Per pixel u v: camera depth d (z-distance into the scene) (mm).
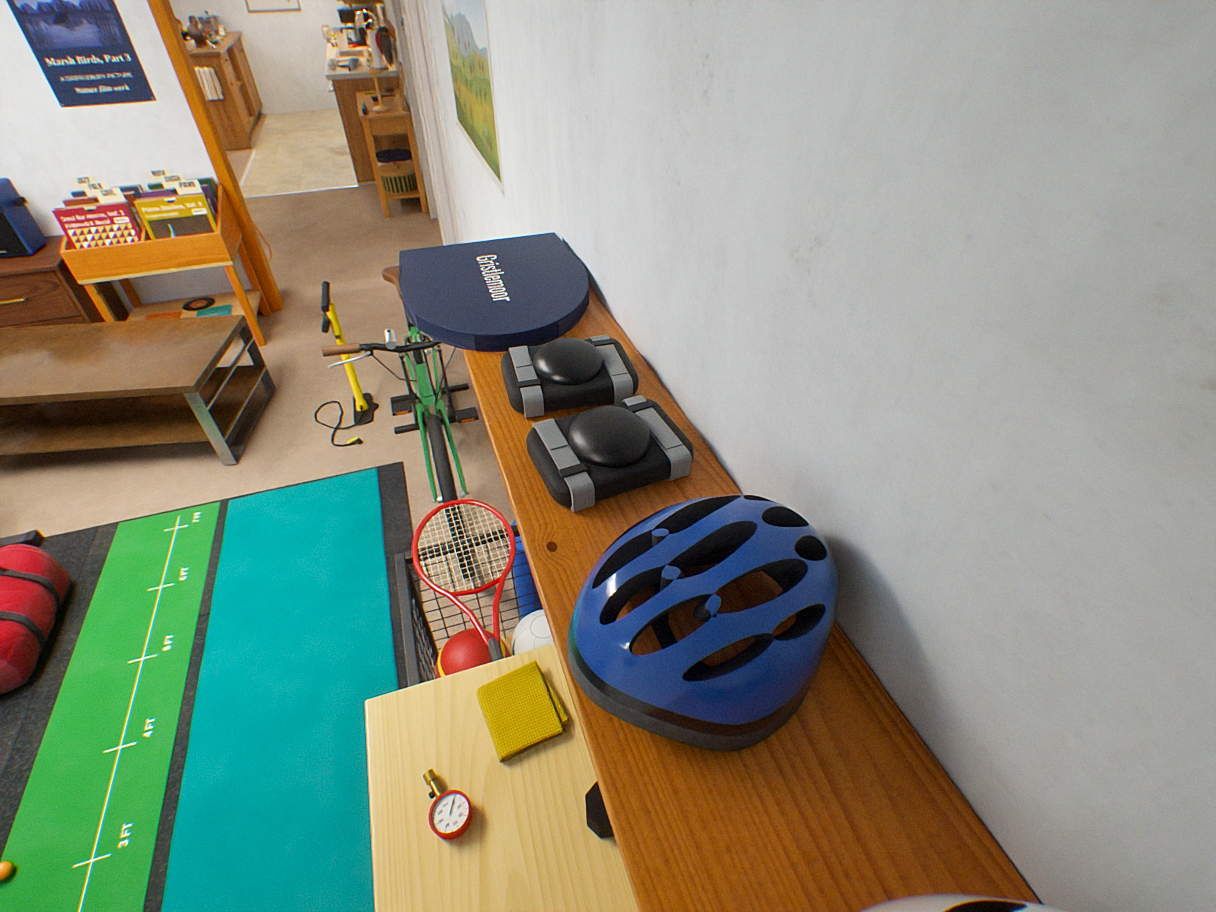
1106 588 288
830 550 468
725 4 479
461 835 795
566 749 880
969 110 302
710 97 531
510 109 1310
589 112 836
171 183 3053
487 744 885
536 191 1244
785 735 444
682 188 620
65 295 2957
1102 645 296
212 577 2208
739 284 554
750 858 384
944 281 339
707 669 410
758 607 399
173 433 2600
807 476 516
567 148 972
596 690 423
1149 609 271
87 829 1574
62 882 1484
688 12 535
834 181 406
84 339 2665
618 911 732
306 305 3844
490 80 1445
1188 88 218
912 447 391
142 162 3096
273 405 3026
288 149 6674
